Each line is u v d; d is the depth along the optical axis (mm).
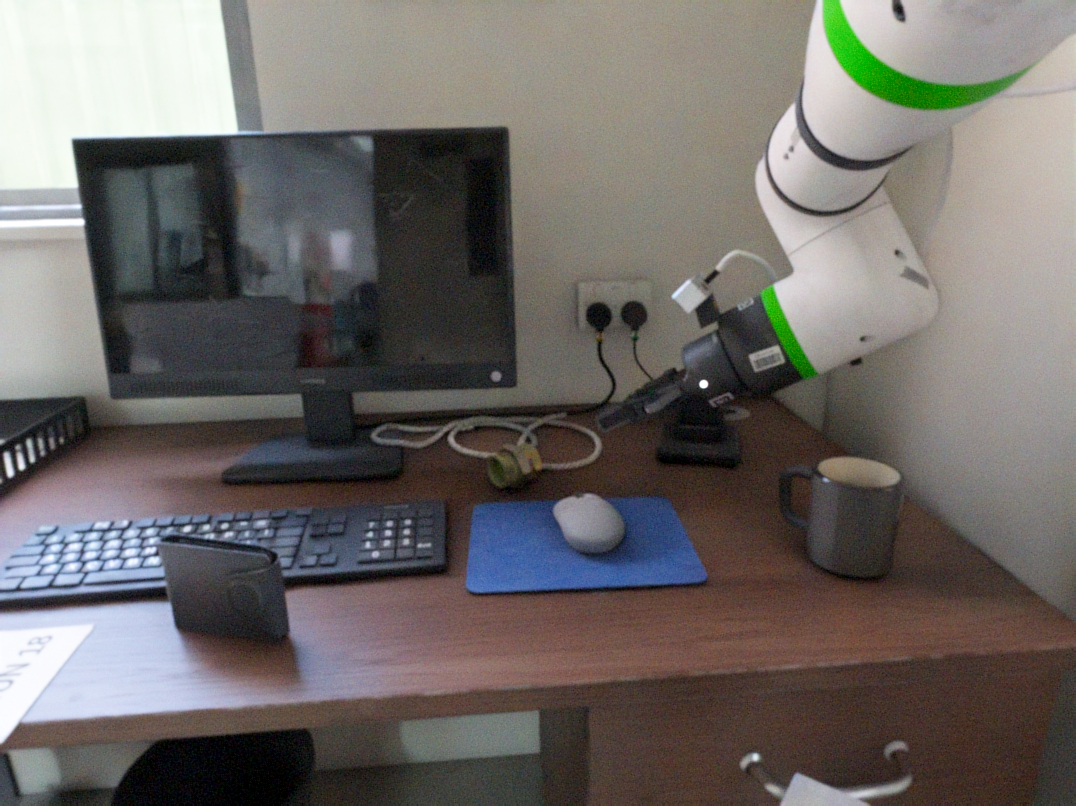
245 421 1174
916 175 970
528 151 1100
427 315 946
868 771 629
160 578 687
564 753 831
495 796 1341
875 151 491
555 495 876
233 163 899
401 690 549
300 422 1163
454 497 877
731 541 757
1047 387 760
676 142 1114
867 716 611
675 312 1194
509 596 668
